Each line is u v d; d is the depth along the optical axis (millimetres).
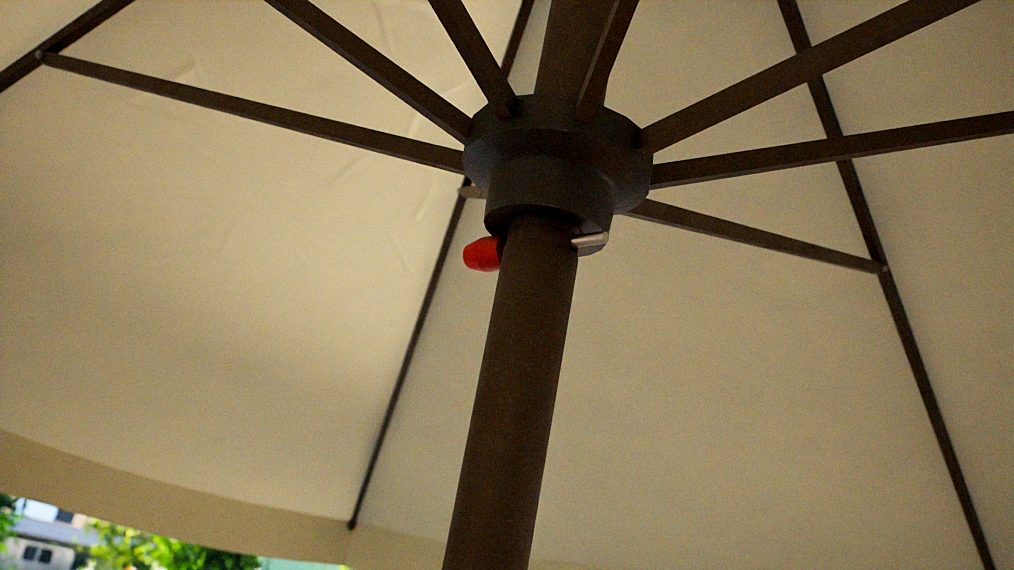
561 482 2016
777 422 1642
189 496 2247
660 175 691
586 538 2152
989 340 1357
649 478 1886
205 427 2010
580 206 635
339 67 1249
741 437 1700
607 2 707
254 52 1218
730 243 1379
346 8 1175
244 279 1600
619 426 1793
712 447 1747
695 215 847
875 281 1359
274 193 1434
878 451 1626
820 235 1324
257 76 1249
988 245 1234
